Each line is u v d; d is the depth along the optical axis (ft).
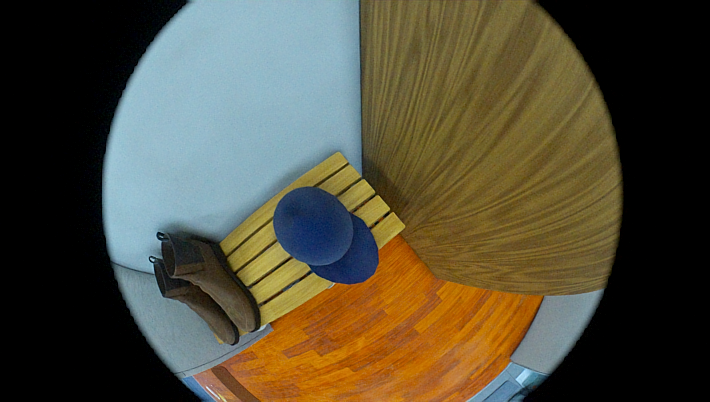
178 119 0.339
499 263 0.823
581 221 0.186
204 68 0.289
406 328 2.029
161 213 0.472
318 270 1.033
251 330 0.737
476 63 0.346
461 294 2.187
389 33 0.508
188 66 0.212
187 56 0.170
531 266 0.537
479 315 1.978
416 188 1.308
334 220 0.883
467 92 0.469
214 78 0.367
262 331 1.565
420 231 1.785
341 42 0.631
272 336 1.895
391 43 0.553
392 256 2.488
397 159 1.280
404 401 1.230
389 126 1.079
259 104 0.659
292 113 0.861
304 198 0.922
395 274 2.383
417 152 1.012
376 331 2.028
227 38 0.260
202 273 0.674
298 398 1.207
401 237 2.595
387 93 0.859
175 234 0.652
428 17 0.318
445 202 1.070
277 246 1.112
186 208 0.665
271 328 1.797
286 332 1.961
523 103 0.292
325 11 0.409
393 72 0.700
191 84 0.289
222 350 0.683
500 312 1.918
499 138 0.471
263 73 0.535
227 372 1.113
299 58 0.589
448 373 1.493
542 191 0.376
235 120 0.621
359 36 0.643
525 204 0.487
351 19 0.514
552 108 0.193
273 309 0.929
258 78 0.539
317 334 1.989
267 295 0.968
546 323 1.013
